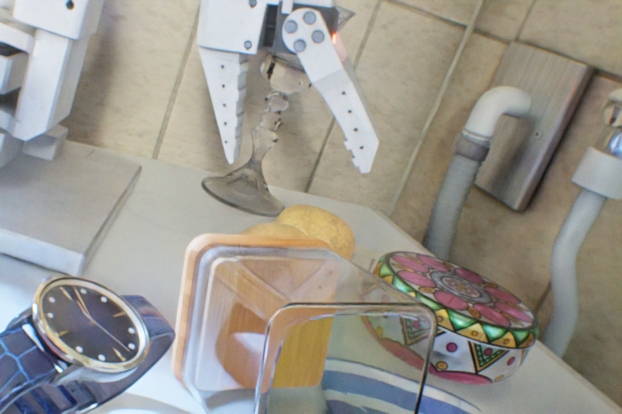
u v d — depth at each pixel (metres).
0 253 0.358
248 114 0.674
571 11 0.602
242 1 0.384
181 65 0.637
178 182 0.556
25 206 0.387
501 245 0.629
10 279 0.339
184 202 0.519
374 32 0.679
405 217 0.749
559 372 0.456
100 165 0.490
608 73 0.562
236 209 0.543
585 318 0.545
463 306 0.379
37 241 0.355
